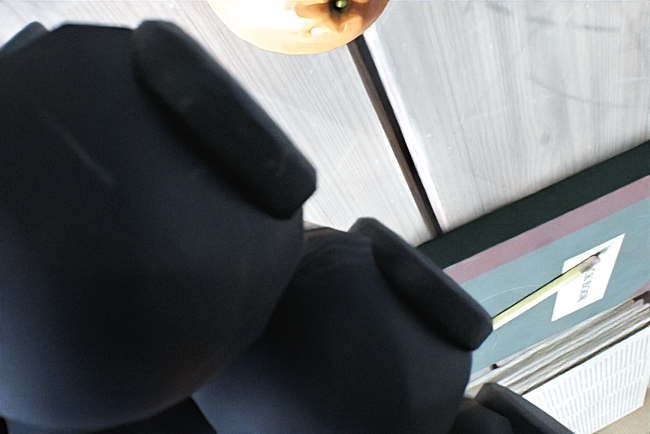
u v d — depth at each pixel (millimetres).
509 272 390
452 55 262
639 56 312
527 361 590
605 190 363
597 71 308
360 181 301
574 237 388
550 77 297
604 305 506
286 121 254
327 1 158
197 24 207
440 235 396
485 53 268
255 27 166
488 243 359
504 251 366
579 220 373
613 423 920
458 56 263
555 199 367
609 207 375
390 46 245
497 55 272
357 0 162
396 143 293
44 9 184
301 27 160
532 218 362
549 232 370
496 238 360
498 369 591
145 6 195
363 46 256
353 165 290
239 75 228
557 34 277
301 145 267
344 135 273
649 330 569
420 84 267
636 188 370
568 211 360
